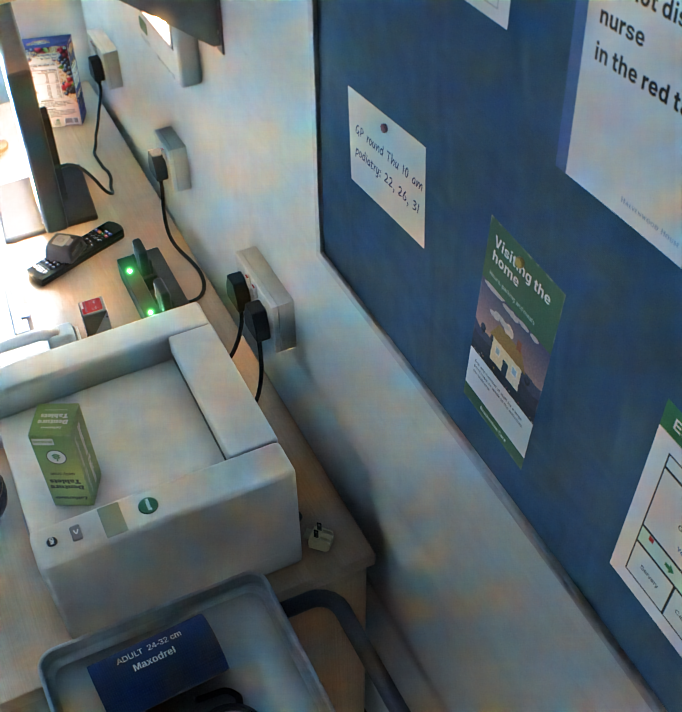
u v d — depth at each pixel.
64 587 1.066
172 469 1.164
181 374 1.252
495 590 0.980
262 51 1.047
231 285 1.349
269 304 1.284
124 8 1.633
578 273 0.614
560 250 0.624
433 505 1.064
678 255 0.512
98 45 1.840
